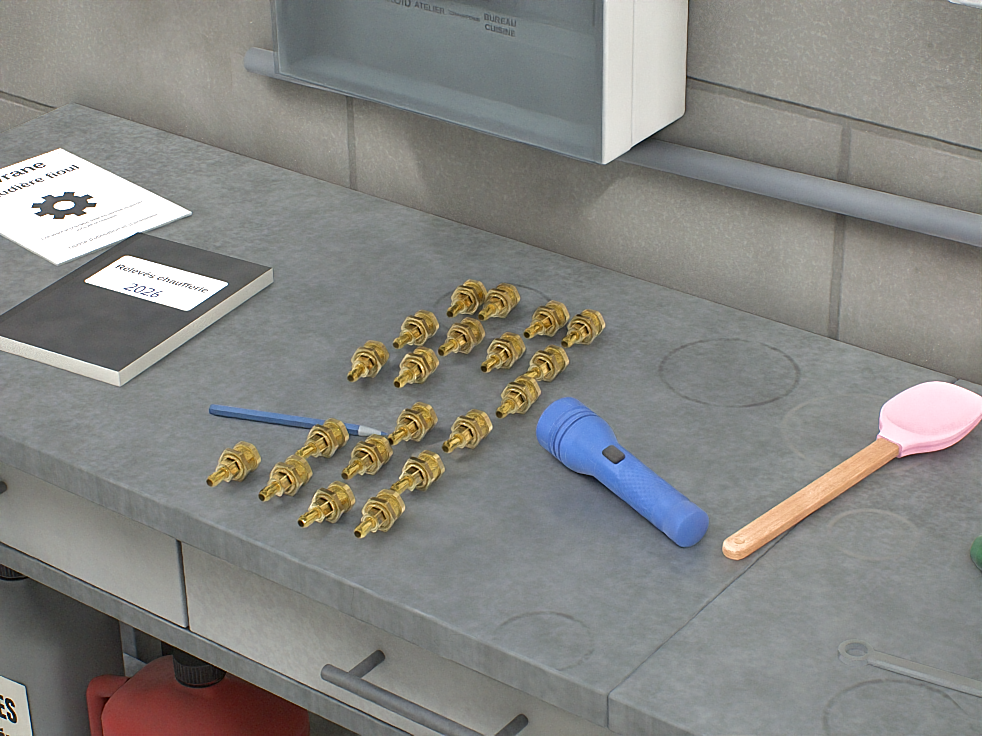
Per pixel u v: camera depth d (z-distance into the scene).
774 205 1.813
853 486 1.632
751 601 1.507
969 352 1.757
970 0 1.525
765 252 1.838
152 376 1.788
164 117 2.220
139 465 1.670
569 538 1.577
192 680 2.053
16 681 2.207
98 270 1.923
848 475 1.620
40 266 1.963
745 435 1.696
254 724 2.054
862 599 1.508
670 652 1.458
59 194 2.087
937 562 1.545
